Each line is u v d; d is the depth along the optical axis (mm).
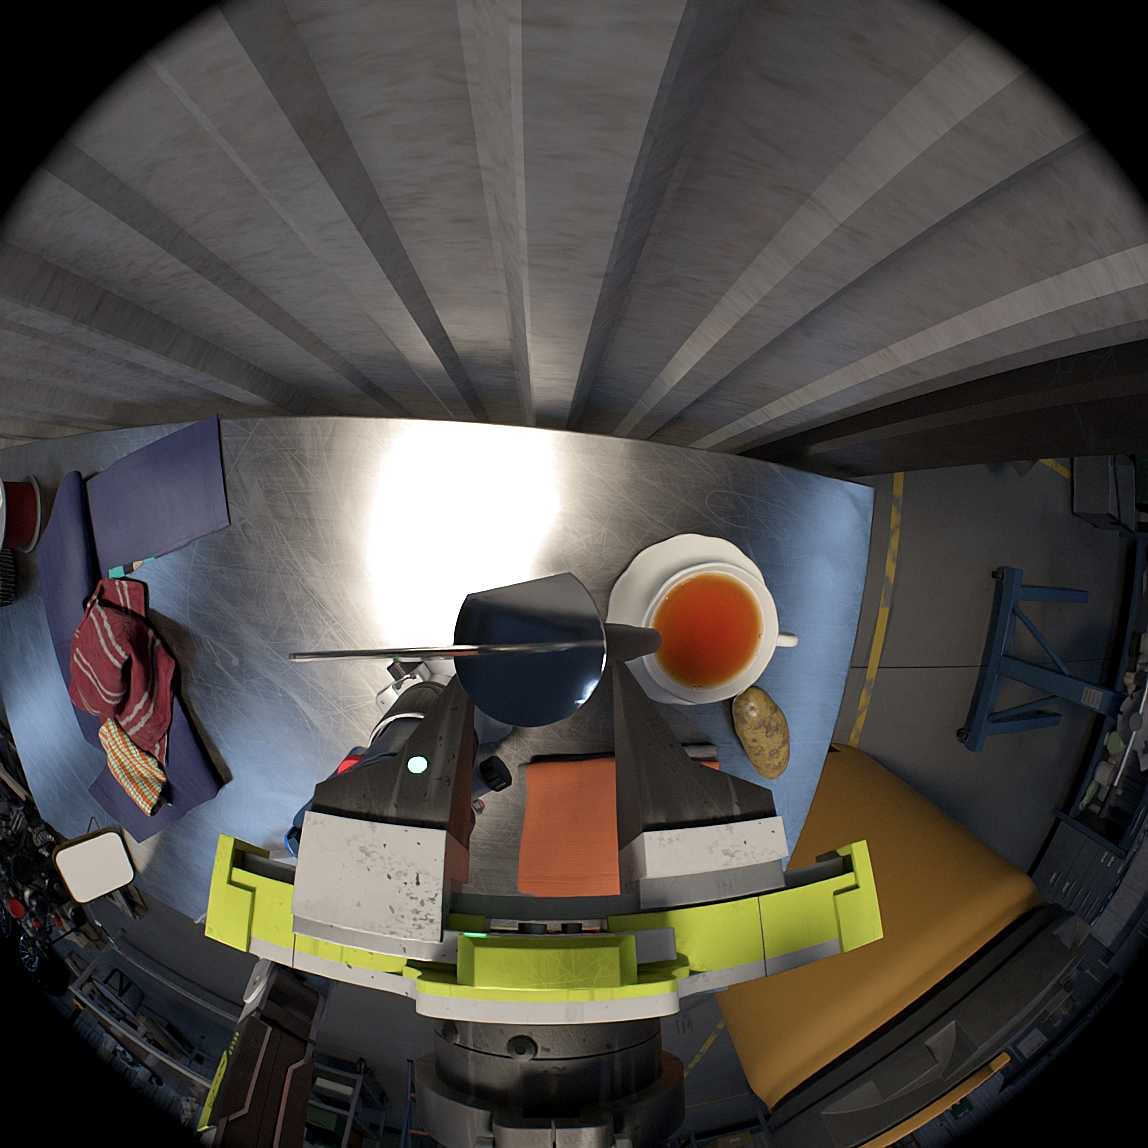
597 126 63
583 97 54
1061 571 1472
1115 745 1386
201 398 318
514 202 96
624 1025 61
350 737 359
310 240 117
